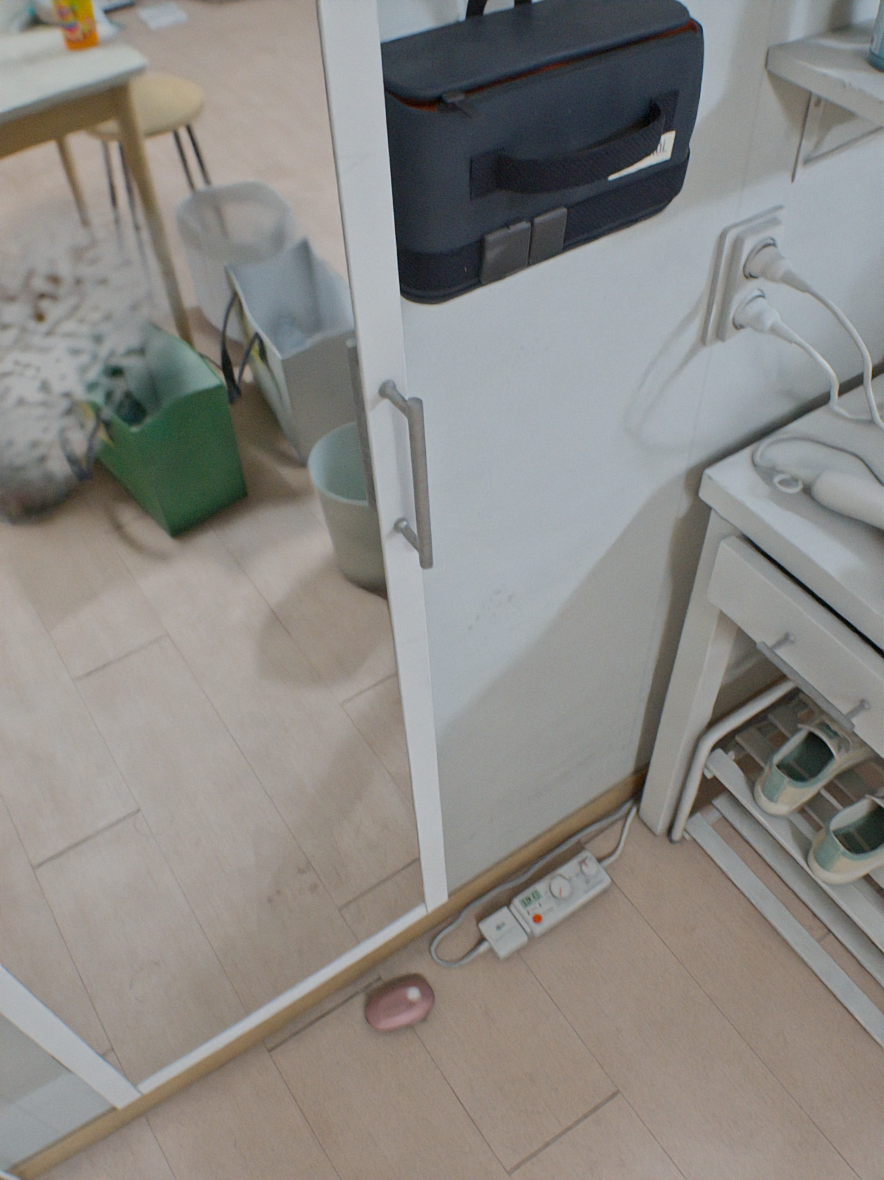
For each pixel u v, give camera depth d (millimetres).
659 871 1538
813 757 1355
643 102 580
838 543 955
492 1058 1373
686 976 1435
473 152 536
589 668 1246
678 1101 1327
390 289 517
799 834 1307
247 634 633
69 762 615
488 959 1461
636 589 1180
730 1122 1305
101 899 732
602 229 642
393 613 706
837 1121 1297
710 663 1223
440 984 1440
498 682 1134
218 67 395
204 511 546
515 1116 1323
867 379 865
